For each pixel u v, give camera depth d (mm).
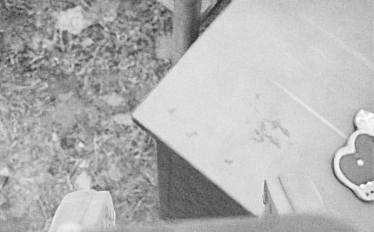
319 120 666
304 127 663
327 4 699
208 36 686
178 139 657
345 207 643
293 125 664
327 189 648
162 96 668
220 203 807
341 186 649
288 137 660
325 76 678
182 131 659
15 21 1606
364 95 674
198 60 679
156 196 1503
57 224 147
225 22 691
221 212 853
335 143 660
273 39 687
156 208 1495
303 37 689
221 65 679
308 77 677
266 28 690
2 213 1485
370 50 687
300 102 670
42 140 1528
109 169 1516
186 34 1347
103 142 1534
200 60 679
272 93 672
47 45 1592
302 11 696
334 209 643
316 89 674
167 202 1146
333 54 685
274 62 681
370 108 670
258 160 653
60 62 1581
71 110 1550
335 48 686
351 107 670
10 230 1475
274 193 153
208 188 783
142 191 1504
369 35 691
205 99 669
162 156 823
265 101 670
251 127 662
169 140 657
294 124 664
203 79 674
